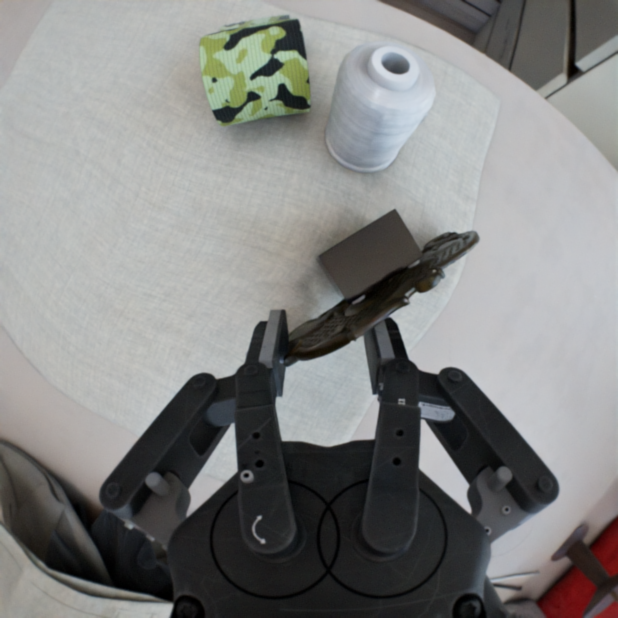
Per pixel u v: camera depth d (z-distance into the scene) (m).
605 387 0.189
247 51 0.103
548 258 0.173
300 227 0.170
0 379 0.184
